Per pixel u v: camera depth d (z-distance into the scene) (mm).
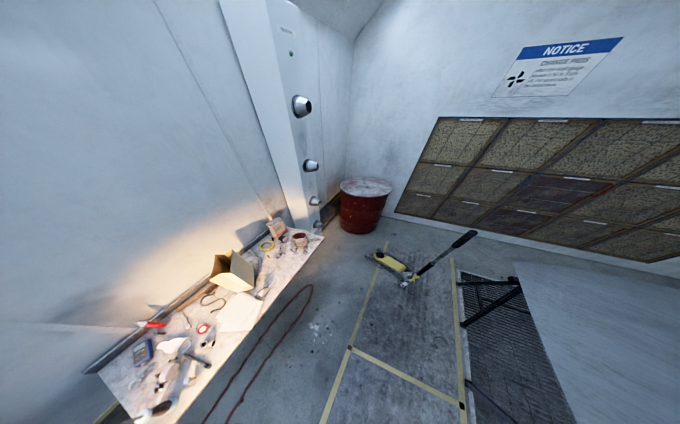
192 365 621
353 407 1021
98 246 511
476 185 1752
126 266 589
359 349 1255
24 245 402
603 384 573
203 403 1052
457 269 1805
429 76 1266
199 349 661
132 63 438
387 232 2326
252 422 984
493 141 1414
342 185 1896
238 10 541
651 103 987
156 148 540
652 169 1191
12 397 476
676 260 1539
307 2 786
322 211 2097
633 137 1118
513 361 1193
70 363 557
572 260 1860
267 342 1307
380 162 1966
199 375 598
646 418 508
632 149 1158
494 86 1176
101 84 410
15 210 376
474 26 1025
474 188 1755
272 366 1189
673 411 512
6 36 306
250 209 1007
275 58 635
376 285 1677
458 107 1334
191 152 629
